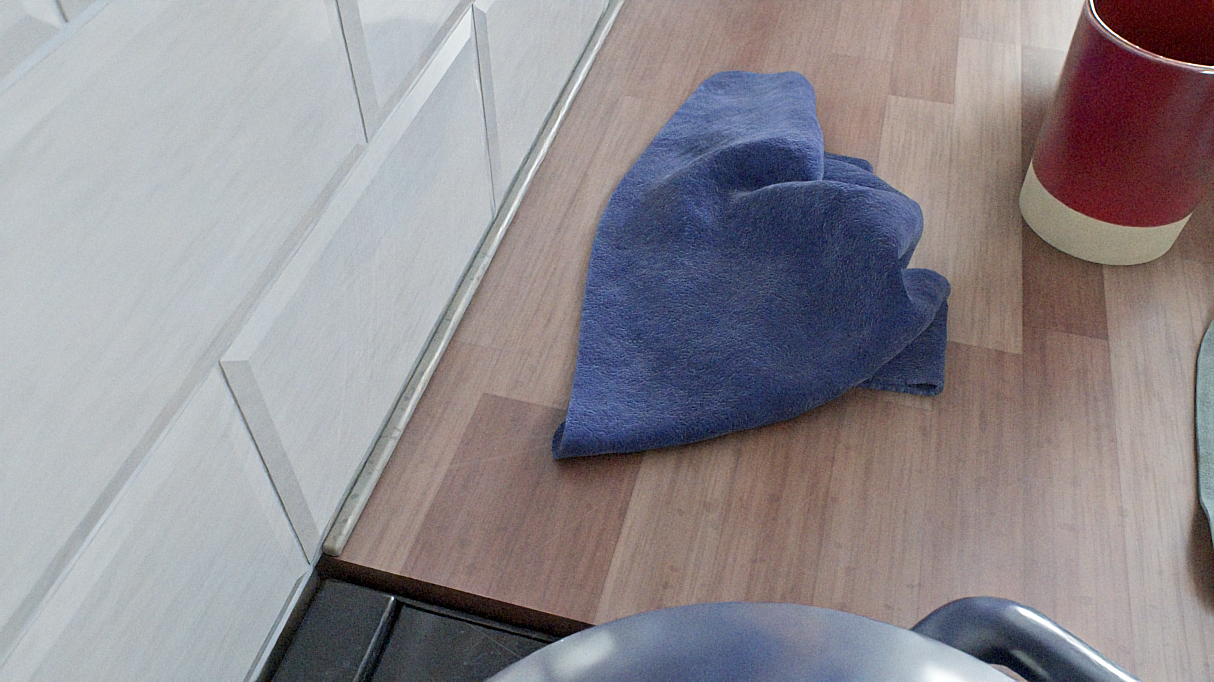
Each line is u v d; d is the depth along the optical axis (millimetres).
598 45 598
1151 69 402
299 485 338
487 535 378
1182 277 471
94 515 238
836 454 403
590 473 397
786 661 236
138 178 228
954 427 412
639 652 240
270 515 323
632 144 541
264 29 265
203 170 251
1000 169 526
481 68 432
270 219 287
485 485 393
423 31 363
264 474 318
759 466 399
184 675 290
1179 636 350
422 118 377
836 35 614
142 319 239
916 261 479
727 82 576
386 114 350
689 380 417
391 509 385
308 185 304
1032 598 360
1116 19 461
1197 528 379
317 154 306
